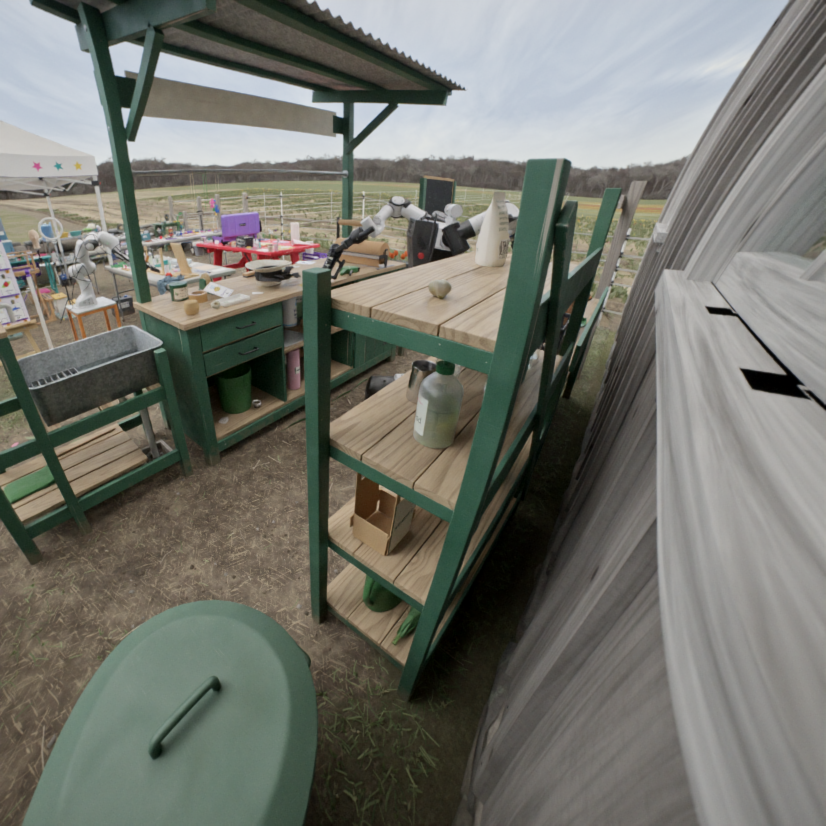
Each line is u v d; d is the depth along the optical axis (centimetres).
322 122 267.1
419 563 100.1
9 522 138.4
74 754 56.6
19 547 144.3
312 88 273.7
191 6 109.4
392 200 214.6
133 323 451.5
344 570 140.8
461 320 63.8
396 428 96.1
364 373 319.7
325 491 99.9
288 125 245.9
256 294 215.7
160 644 70.5
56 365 178.0
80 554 156.5
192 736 57.3
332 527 113.1
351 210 314.9
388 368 327.8
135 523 174.7
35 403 142.9
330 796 90.8
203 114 200.0
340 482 203.0
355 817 88.2
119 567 151.7
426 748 98.2
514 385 51.5
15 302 277.6
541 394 77.4
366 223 209.0
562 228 41.3
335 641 125.6
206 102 198.6
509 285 47.2
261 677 65.4
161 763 54.9
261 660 68.3
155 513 181.2
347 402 278.1
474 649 120.5
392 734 100.8
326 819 88.0
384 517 115.8
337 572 152.2
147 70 138.9
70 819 51.7
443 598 77.8
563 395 276.4
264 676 65.6
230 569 153.6
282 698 62.3
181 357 190.5
